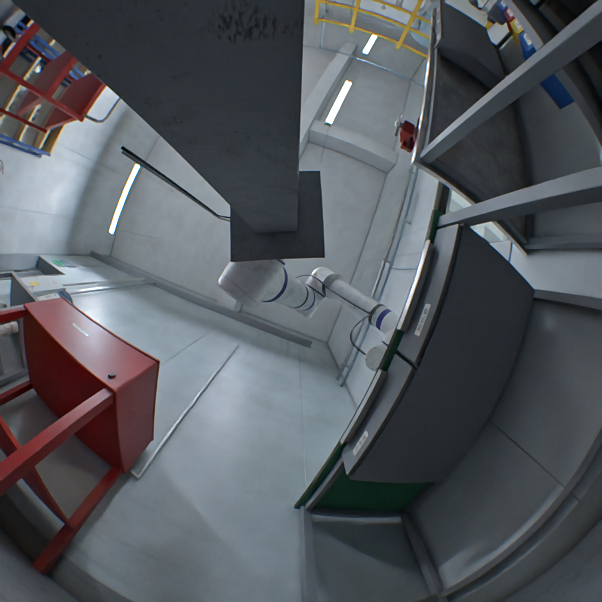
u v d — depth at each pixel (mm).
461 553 331
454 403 564
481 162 618
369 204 4143
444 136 446
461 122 345
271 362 2586
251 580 363
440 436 581
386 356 682
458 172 597
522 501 272
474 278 512
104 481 439
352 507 788
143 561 265
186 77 62
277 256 568
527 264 675
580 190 96
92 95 473
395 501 791
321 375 2748
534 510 198
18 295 640
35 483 140
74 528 183
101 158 2574
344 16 1905
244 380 1949
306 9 1863
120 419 533
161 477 695
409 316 646
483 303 522
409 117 3212
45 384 511
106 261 3544
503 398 647
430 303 566
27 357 497
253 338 3160
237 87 81
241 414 1460
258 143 152
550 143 364
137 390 636
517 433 483
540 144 442
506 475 422
